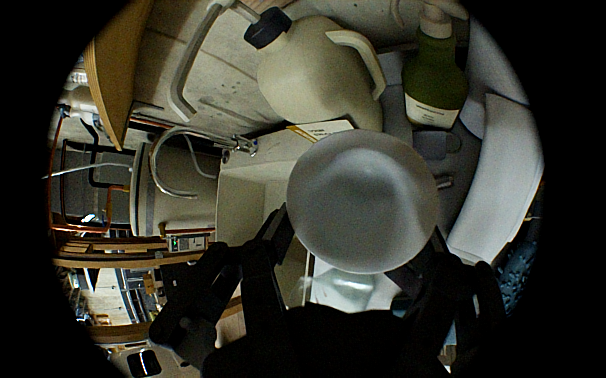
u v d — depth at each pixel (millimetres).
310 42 115
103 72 75
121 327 402
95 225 642
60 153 366
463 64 134
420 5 86
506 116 67
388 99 280
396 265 71
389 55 194
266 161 554
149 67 229
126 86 202
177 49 206
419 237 64
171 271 1997
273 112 520
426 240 60
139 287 3341
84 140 531
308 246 96
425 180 57
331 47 119
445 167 212
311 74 129
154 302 3955
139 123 464
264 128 664
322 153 80
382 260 78
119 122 253
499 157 90
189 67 76
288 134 500
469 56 86
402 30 150
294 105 169
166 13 112
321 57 119
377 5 119
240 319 2019
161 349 1356
